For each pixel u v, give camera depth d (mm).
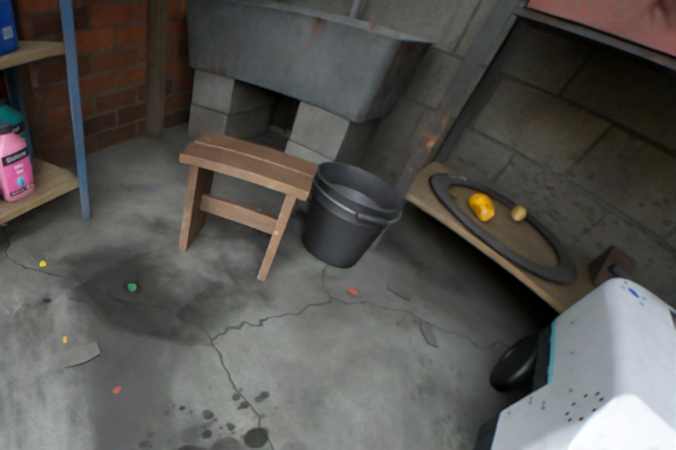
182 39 957
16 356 793
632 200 435
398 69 595
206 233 935
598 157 451
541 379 435
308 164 633
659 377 241
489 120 621
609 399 265
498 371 637
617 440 264
